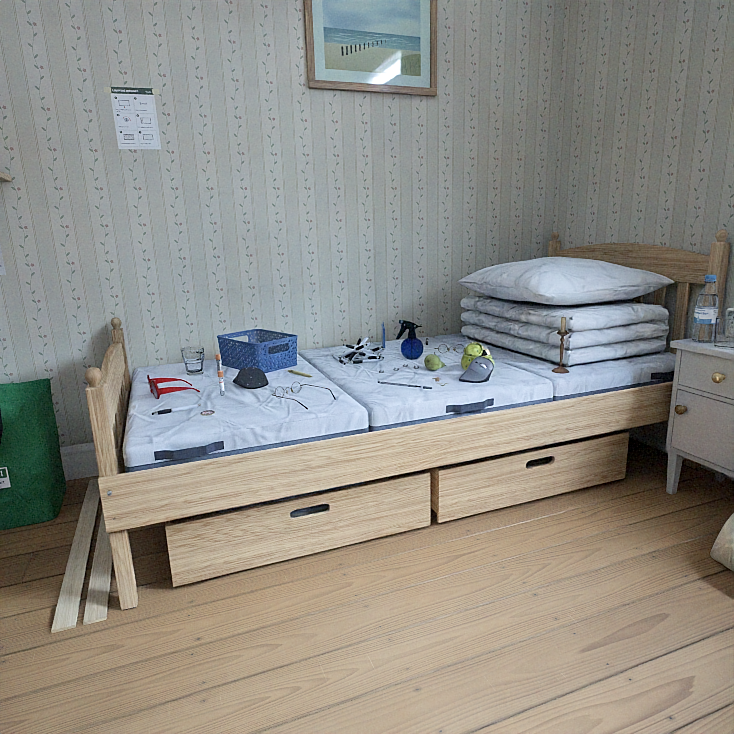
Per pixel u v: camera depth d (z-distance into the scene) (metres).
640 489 1.953
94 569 1.551
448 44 2.352
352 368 1.998
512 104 2.524
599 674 1.157
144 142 2.015
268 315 2.327
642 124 2.198
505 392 1.705
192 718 1.081
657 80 2.113
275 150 2.190
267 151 2.179
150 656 1.244
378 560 1.579
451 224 2.546
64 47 1.866
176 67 2.001
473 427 1.641
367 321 2.499
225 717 1.081
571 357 1.890
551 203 2.720
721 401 1.687
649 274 2.025
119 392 1.728
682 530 1.686
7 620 1.376
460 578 1.487
